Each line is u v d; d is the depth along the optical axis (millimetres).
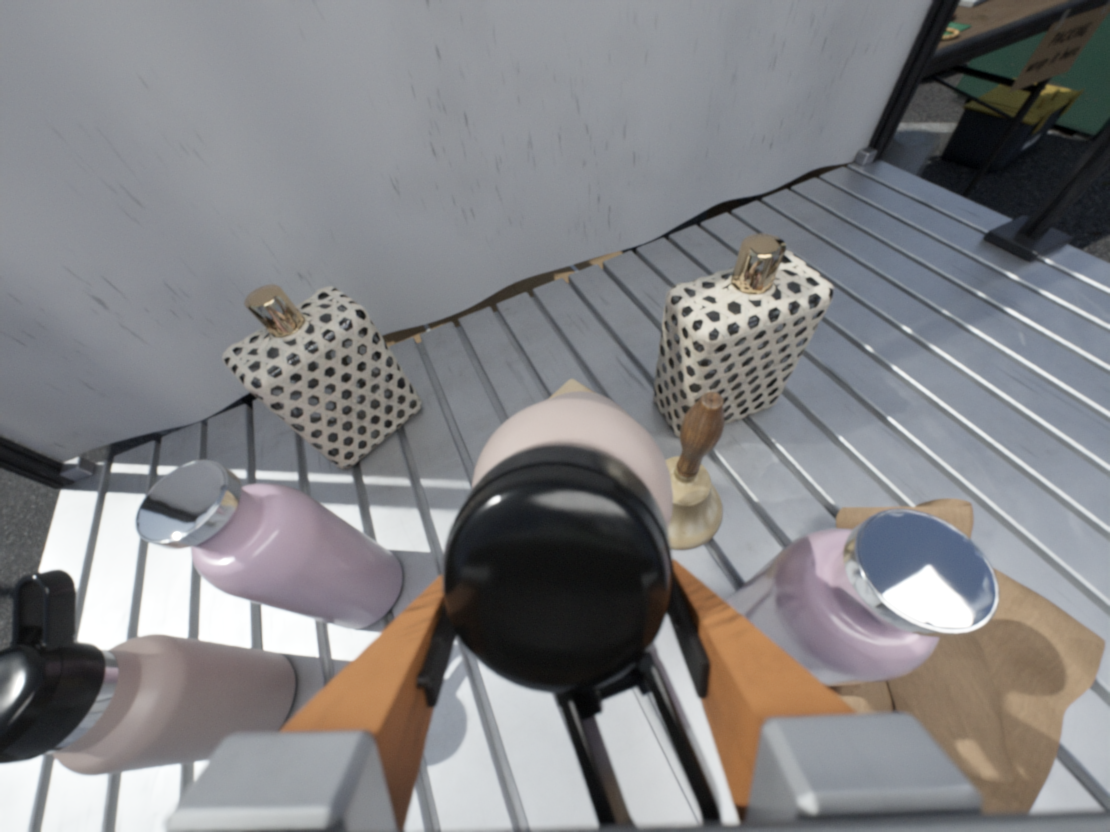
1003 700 271
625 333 503
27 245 335
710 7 421
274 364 331
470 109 408
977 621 142
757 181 615
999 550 326
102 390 441
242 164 362
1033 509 340
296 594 259
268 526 236
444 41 362
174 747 240
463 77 387
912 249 527
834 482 372
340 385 377
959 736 249
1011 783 248
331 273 465
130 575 401
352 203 416
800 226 587
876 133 624
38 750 190
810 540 204
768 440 408
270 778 52
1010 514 340
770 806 55
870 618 169
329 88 345
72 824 297
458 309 557
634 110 459
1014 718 264
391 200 426
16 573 1373
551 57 398
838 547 195
